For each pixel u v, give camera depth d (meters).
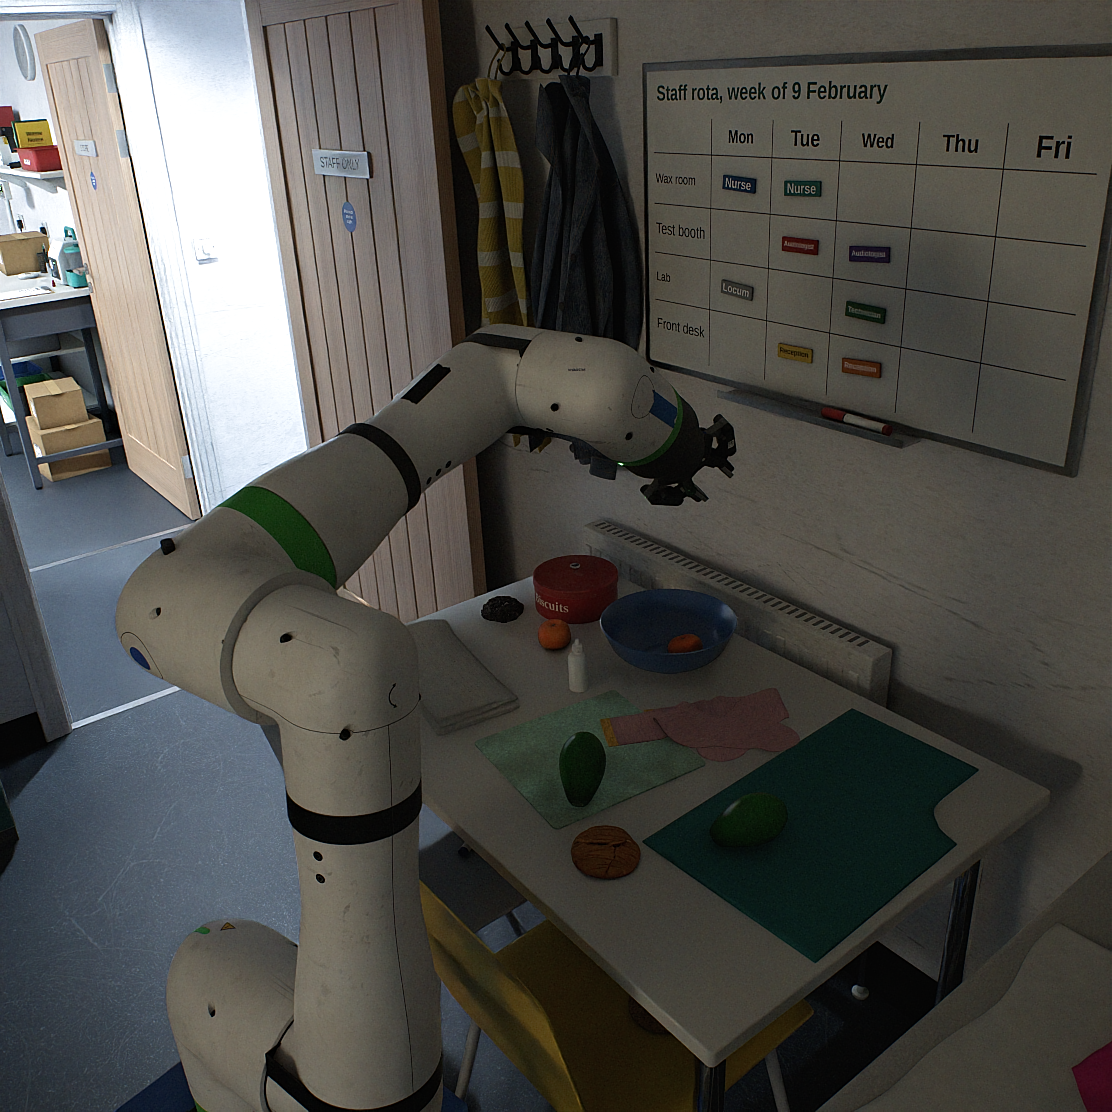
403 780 0.773
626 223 2.014
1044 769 1.651
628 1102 1.397
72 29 3.919
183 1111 1.107
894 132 1.518
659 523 2.251
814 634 1.860
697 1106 1.292
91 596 3.909
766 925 1.295
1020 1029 0.964
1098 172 1.306
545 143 1.942
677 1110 1.382
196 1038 0.947
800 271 1.731
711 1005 1.192
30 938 2.322
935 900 1.923
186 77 3.839
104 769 2.901
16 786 2.845
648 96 1.887
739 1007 1.188
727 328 1.902
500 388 1.060
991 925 1.832
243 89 3.978
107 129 3.919
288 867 2.506
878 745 1.625
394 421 0.996
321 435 3.174
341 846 0.768
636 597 1.960
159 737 3.035
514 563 2.794
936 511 1.674
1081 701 1.563
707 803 1.517
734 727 1.684
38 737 3.026
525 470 2.616
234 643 0.771
